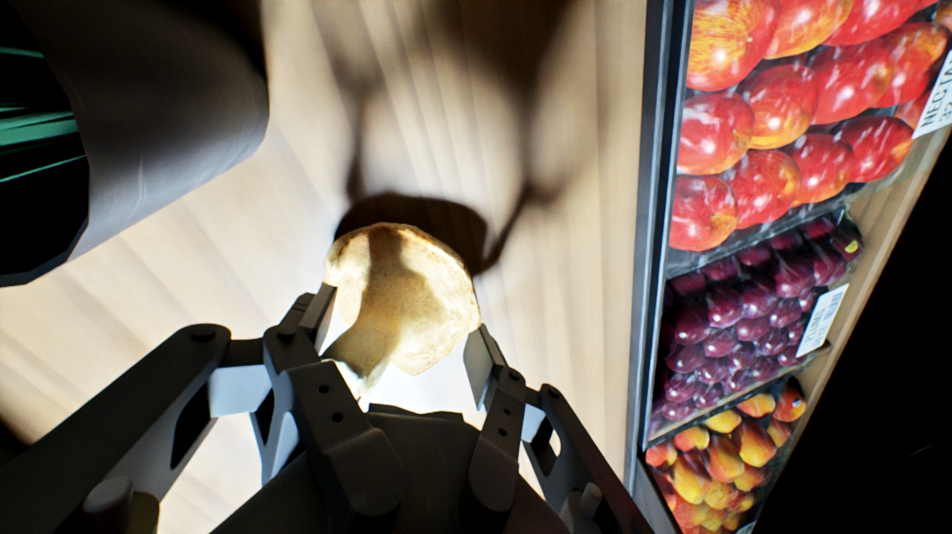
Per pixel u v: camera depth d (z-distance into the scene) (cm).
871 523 186.1
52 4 5.3
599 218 17.2
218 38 9.7
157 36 7.3
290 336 8.7
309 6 11.4
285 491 5.4
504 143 14.6
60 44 5.3
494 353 13.3
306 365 7.5
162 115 7.3
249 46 11.4
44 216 8.3
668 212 16.0
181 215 13.8
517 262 17.6
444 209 15.6
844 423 189.3
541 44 13.0
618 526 7.8
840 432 192.8
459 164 14.7
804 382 58.3
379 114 13.3
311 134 13.2
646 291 18.2
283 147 13.2
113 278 14.5
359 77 12.6
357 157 13.9
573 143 15.1
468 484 6.2
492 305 18.7
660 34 12.5
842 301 49.1
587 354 21.8
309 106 12.7
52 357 15.8
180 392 6.1
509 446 7.8
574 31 13.0
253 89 11.2
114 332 15.7
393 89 12.9
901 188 39.7
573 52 13.3
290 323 10.1
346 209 14.8
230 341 7.9
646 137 14.8
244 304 16.1
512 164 15.1
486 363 13.1
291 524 5.1
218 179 13.4
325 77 12.4
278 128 12.9
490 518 5.8
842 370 184.1
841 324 50.0
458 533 6.0
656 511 24.6
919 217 153.9
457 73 13.0
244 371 8.0
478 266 17.3
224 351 7.7
